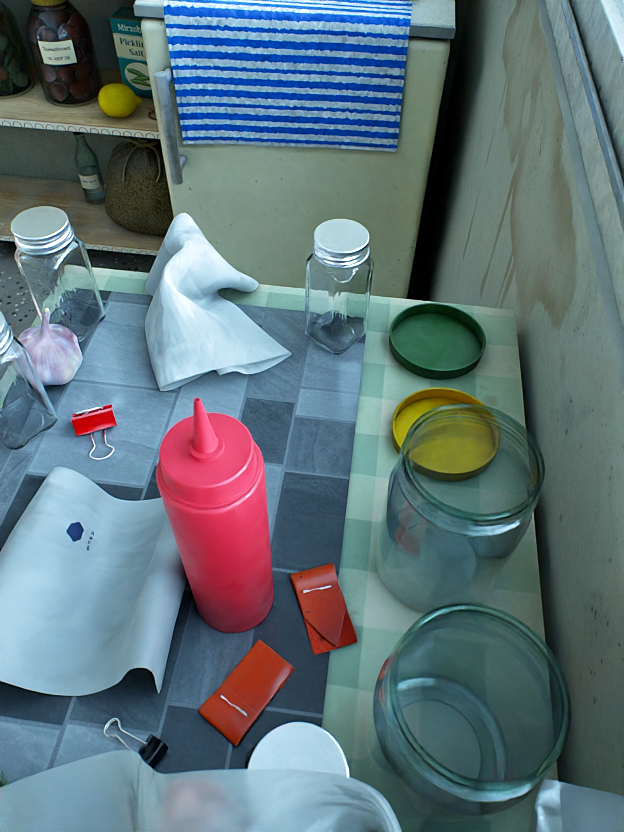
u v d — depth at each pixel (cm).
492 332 61.0
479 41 124.6
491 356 59.1
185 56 115.4
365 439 53.0
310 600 43.7
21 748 38.3
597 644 37.5
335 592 44.1
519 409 55.3
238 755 38.3
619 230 43.6
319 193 134.0
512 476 51.0
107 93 156.4
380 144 123.4
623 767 32.6
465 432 53.4
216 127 125.1
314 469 50.9
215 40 112.8
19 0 168.6
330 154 127.1
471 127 121.9
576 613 41.3
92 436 52.2
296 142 125.2
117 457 51.3
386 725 39.6
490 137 97.9
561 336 51.1
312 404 55.0
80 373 56.7
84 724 39.2
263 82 117.2
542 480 51.8
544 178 62.2
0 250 202.9
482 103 110.7
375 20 107.6
